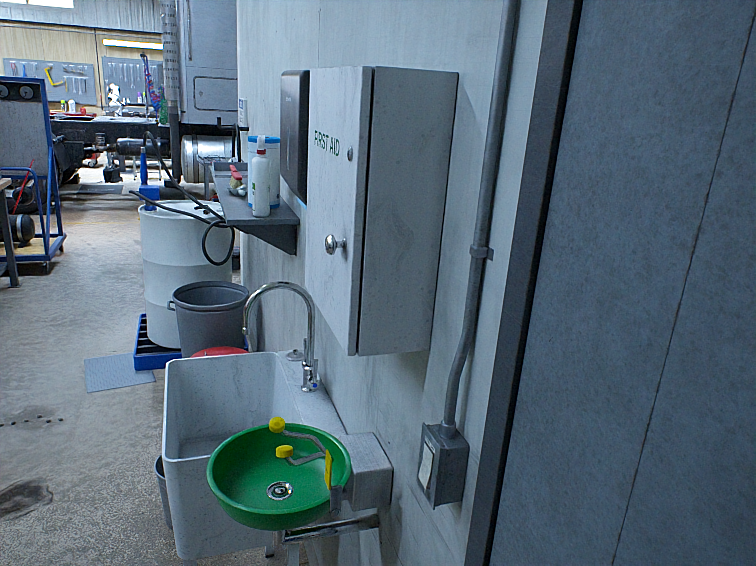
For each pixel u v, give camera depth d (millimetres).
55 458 2707
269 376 1999
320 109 1045
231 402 1984
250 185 2161
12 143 5271
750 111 411
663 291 493
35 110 5241
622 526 555
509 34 692
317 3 1667
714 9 434
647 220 507
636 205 518
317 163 1088
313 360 1648
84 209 7500
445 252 916
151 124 7830
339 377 1617
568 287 617
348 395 1531
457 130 857
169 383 1812
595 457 587
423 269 934
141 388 3355
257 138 1974
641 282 517
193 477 1423
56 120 7463
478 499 820
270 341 2997
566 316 622
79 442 2835
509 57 703
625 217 532
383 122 831
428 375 1004
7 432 2874
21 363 3544
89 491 2511
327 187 1021
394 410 1184
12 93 5126
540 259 663
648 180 504
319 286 1120
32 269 5180
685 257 470
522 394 712
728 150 429
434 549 1014
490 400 774
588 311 587
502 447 752
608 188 552
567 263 616
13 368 3480
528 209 668
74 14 11874
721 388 443
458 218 867
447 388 855
